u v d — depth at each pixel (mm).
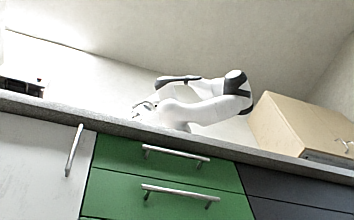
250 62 2752
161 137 856
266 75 2851
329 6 2498
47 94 1205
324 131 2059
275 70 2826
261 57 2731
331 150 1842
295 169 990
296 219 808
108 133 831
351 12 2546
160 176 760
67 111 783
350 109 2471
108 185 677
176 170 801
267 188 877
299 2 2456
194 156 809
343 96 2575
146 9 2385
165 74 2737
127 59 2629
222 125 2315
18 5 2284
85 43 2509
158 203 685
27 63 2068
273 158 954
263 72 2828
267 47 2676
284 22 2549
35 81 1132
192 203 722
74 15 2365
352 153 1917
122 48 2564
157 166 788
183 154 800
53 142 727
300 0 2447
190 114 1220
